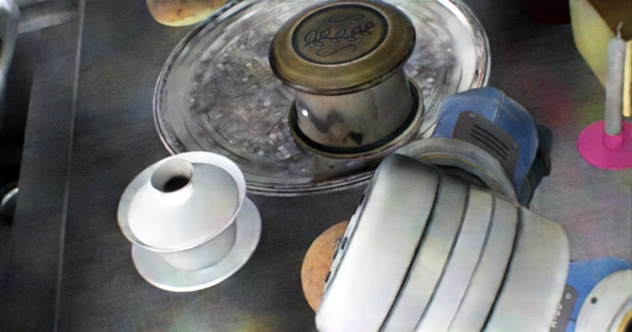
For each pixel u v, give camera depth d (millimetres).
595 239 709
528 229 316
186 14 984
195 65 906
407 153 393
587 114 801
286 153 799
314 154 792
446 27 878
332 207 779
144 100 920
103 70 966
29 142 928
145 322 730
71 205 836
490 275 304
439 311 304
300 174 779
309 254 708
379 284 304
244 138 821
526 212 326
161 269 741
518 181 446
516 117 474
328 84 726
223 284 742
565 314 516
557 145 782
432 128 784
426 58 853
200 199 706
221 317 720
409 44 744
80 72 971
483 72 813
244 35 925
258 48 907
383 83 752
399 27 753
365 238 304
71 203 837
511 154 446
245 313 719
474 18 867
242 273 747
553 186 752
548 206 739
